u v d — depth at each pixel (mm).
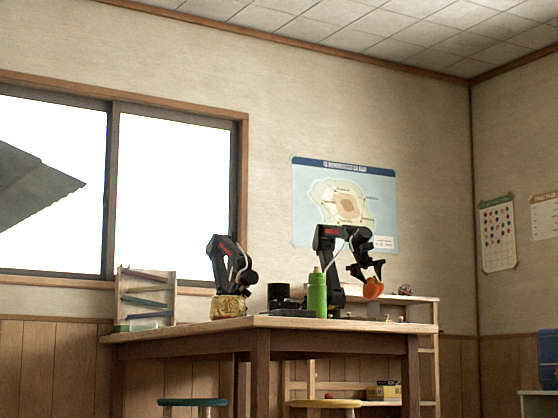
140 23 4872
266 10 4959
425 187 5717
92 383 4424
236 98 5107
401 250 5539
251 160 5093
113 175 4691
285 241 5123
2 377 4212
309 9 4943
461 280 5748
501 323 5585
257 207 5064
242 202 5009
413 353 3568
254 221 5040
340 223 5335
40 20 4586
